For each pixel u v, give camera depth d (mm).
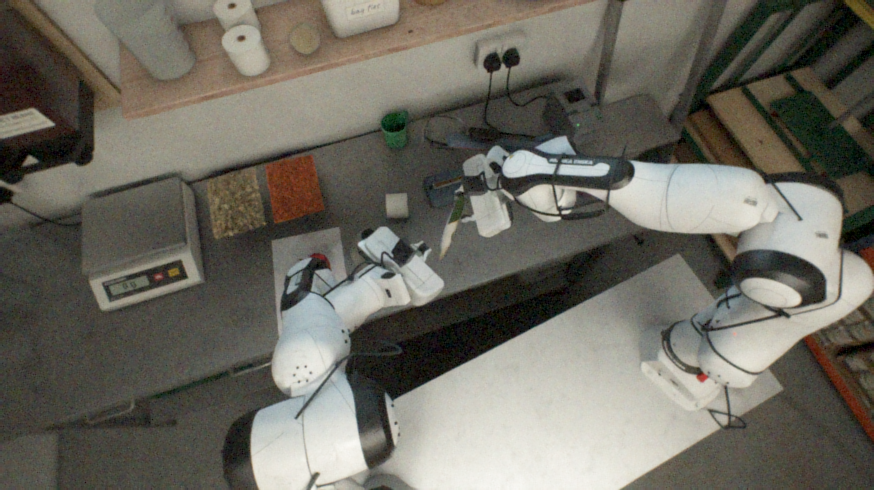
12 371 1178
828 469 1826
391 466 1079
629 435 1098
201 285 1269
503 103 1524
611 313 1226
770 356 780
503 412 1125
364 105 1385
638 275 1270
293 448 506
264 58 889
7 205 1275
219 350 1191
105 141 1184
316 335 599
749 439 1878
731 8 1548
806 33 1870
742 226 613
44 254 1318
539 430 1106
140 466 1875
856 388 1816
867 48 1742
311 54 924
